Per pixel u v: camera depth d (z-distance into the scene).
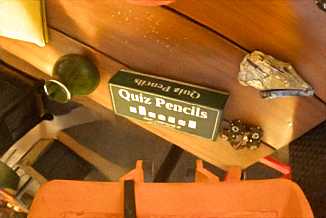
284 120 0.379
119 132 2.003
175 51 0.368
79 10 0.374
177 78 0.404
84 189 0.188
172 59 0.381
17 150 3.585
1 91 1.756
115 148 2.223
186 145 0.525
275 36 0.290
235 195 0.177
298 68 0.307
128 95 0.408
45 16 0.405
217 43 0.331
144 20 0.347
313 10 0.243
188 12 0.314
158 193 0.183
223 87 0.382
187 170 0.229
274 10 0.266
